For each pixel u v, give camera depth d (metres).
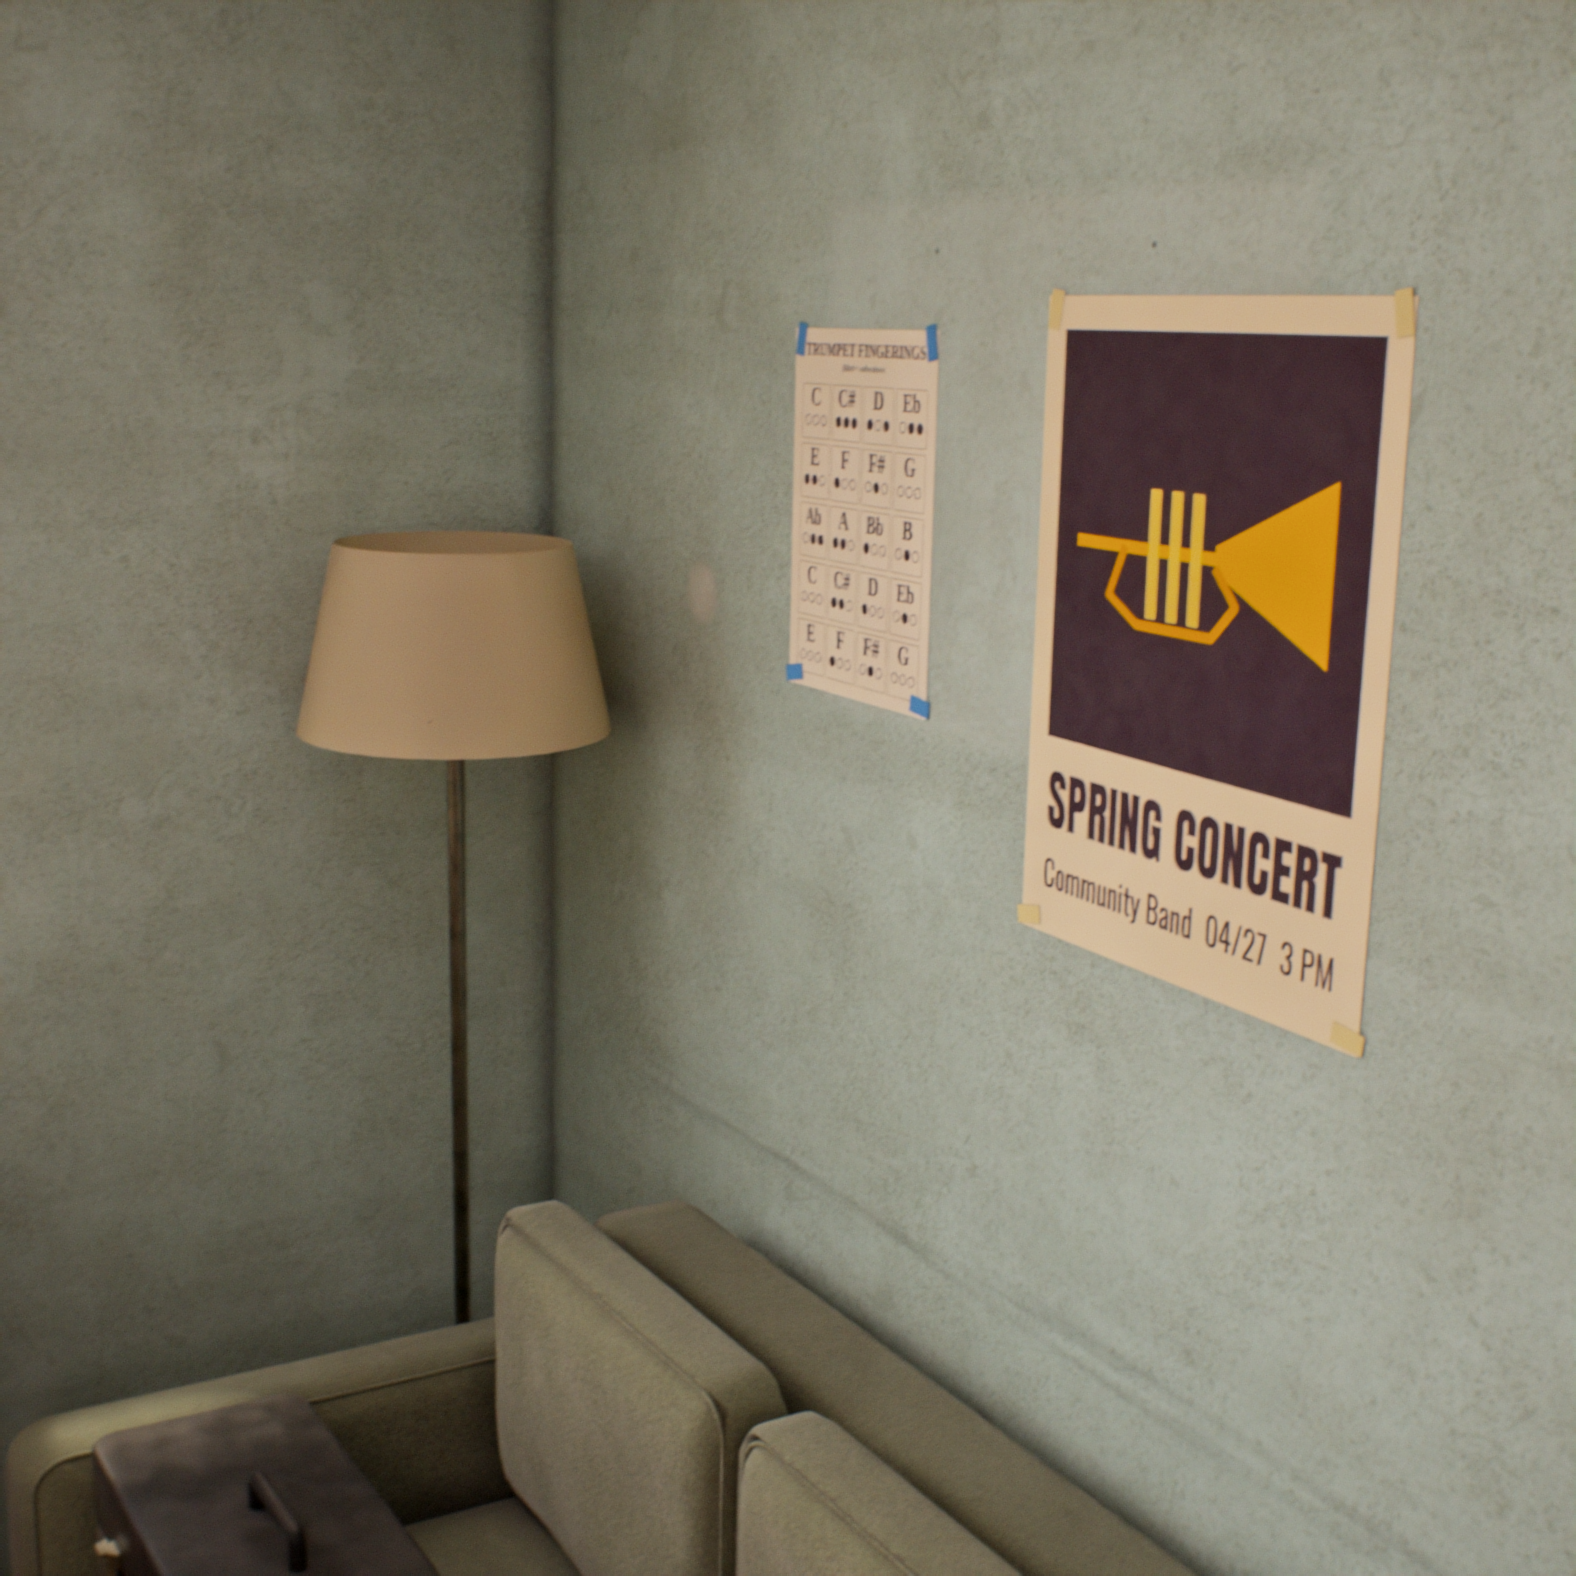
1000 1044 2.205
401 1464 2.577
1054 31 1.982
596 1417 2.279
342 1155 3.051
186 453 2.747
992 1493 2.016
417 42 2.795
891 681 2.316
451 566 2.579
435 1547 2.498
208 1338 3.000
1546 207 1.530
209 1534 2.139
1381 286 1.671
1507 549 1.589
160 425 2.723
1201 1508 1.995
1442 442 1.633
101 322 2.661
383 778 2.972
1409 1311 1.745
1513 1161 1.637
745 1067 2.680
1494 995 1.639
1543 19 1.516
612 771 2.928
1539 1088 1.609
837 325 2.344
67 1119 2.836
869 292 2.285
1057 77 1.985
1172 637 1.920
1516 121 1.545
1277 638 1.806
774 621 2.519
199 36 2.654
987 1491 2.020
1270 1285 1.886
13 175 2.575
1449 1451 1.720
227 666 2.829
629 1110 2.980
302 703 2.723
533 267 2.939
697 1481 2.126
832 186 2.327
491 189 2.886
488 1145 3.169
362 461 2.869
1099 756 2.024
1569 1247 1.598
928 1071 2.325
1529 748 1.589
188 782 2.832
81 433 2.675
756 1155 2.676
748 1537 2.021
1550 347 1.539
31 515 2.664
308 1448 2.310
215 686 2.826
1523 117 1.539
